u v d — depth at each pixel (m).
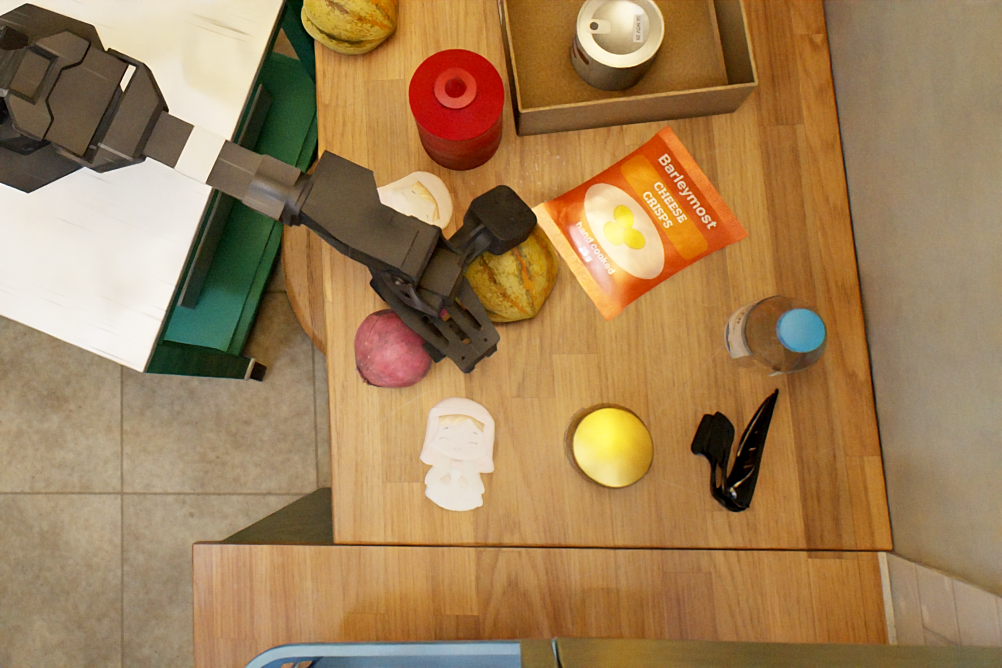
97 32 1.683
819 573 1.270
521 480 1.339
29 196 1.652
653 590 1.294
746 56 1.279
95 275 1.614
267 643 1.351
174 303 1.621
